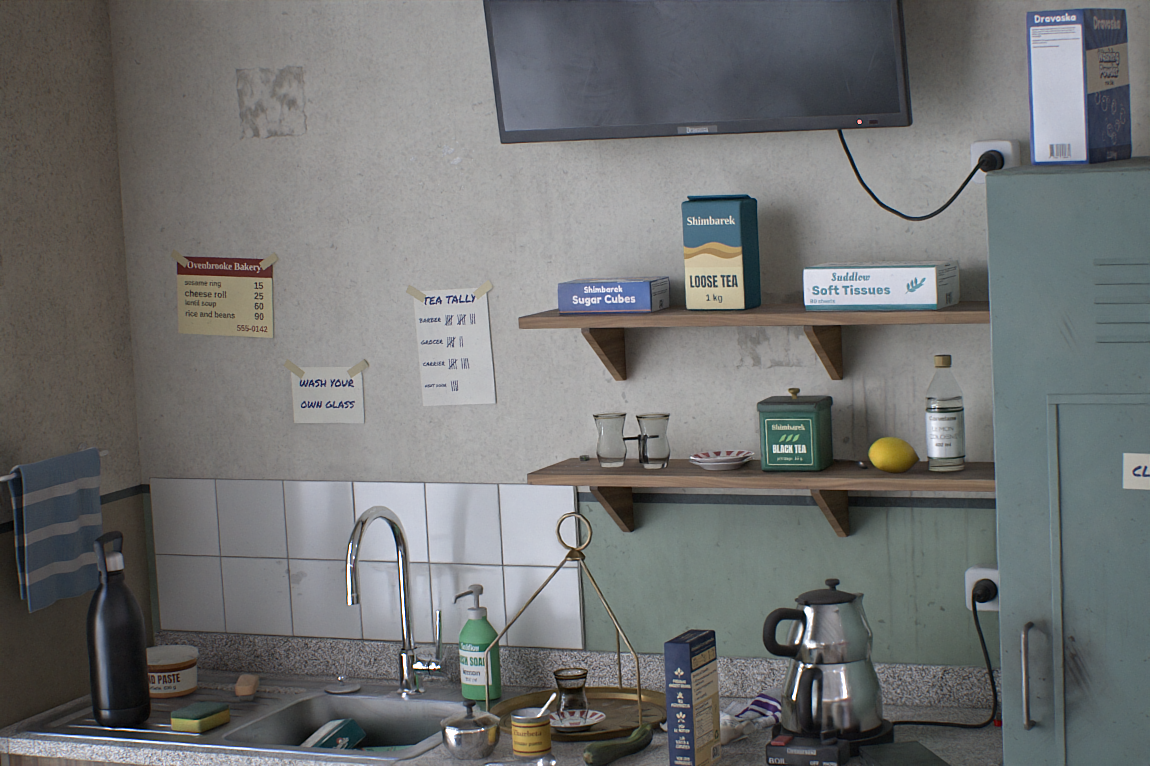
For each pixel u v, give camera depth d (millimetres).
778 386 4391
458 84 4566
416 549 4712
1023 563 3757
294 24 4686
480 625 4531
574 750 4168
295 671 4839
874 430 4330
